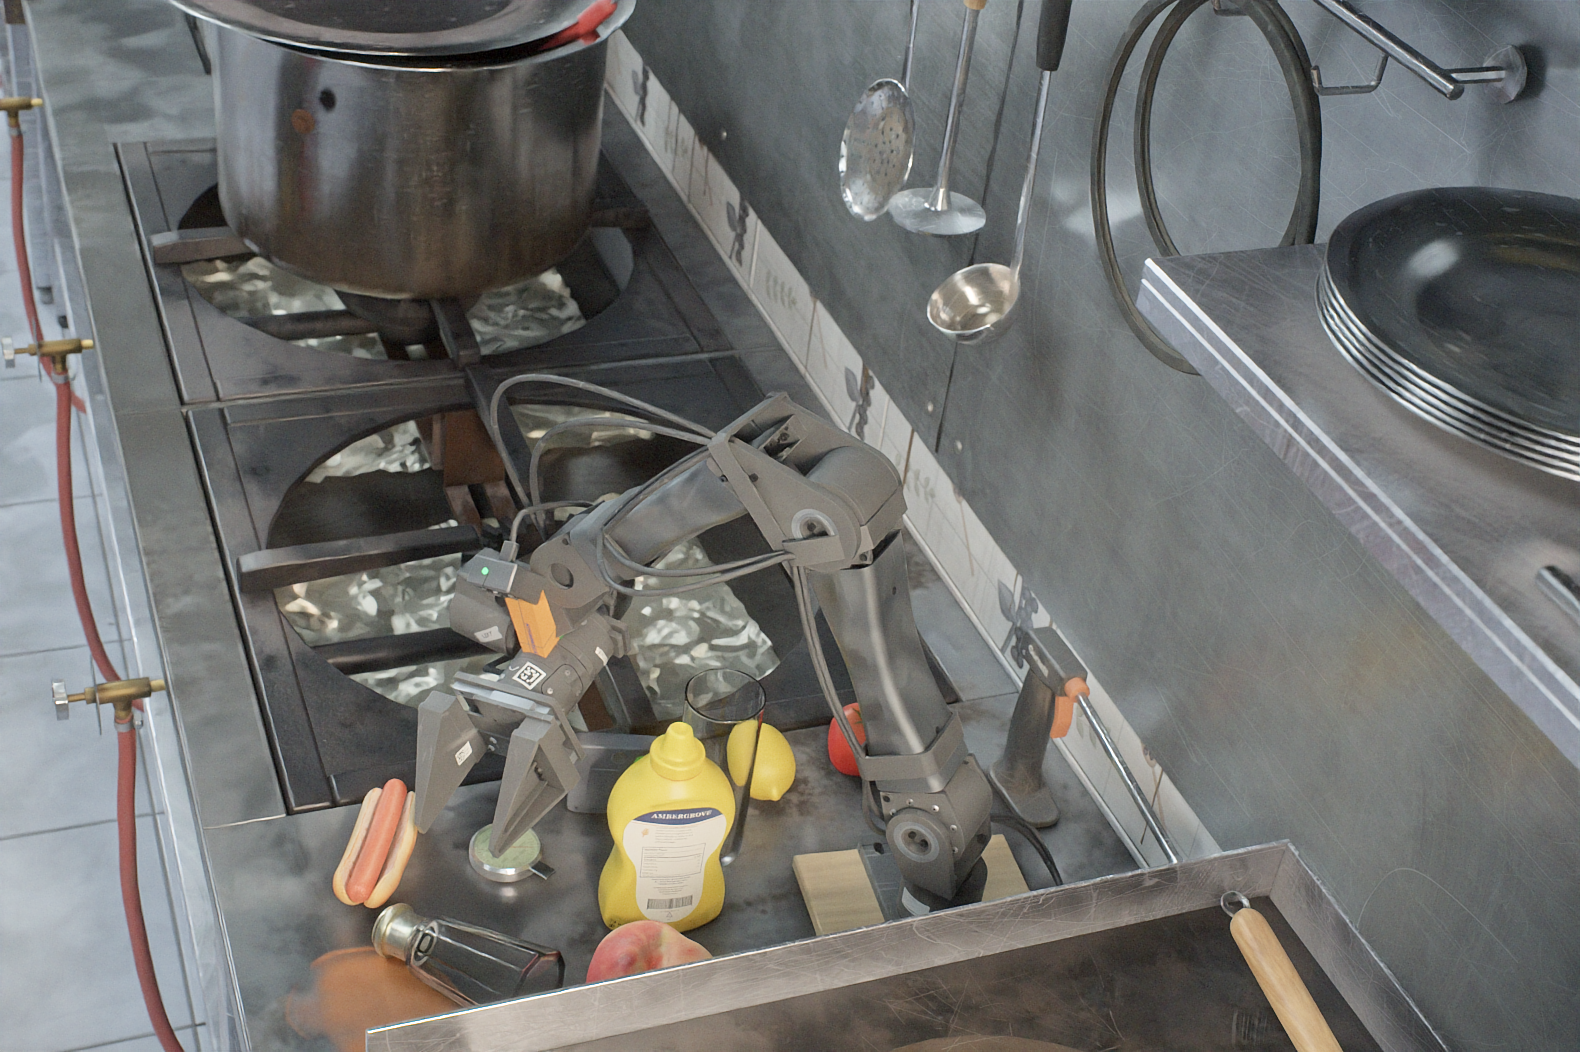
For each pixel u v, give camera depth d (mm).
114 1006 2254
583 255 2817
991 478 1956
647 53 2756
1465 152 1292
